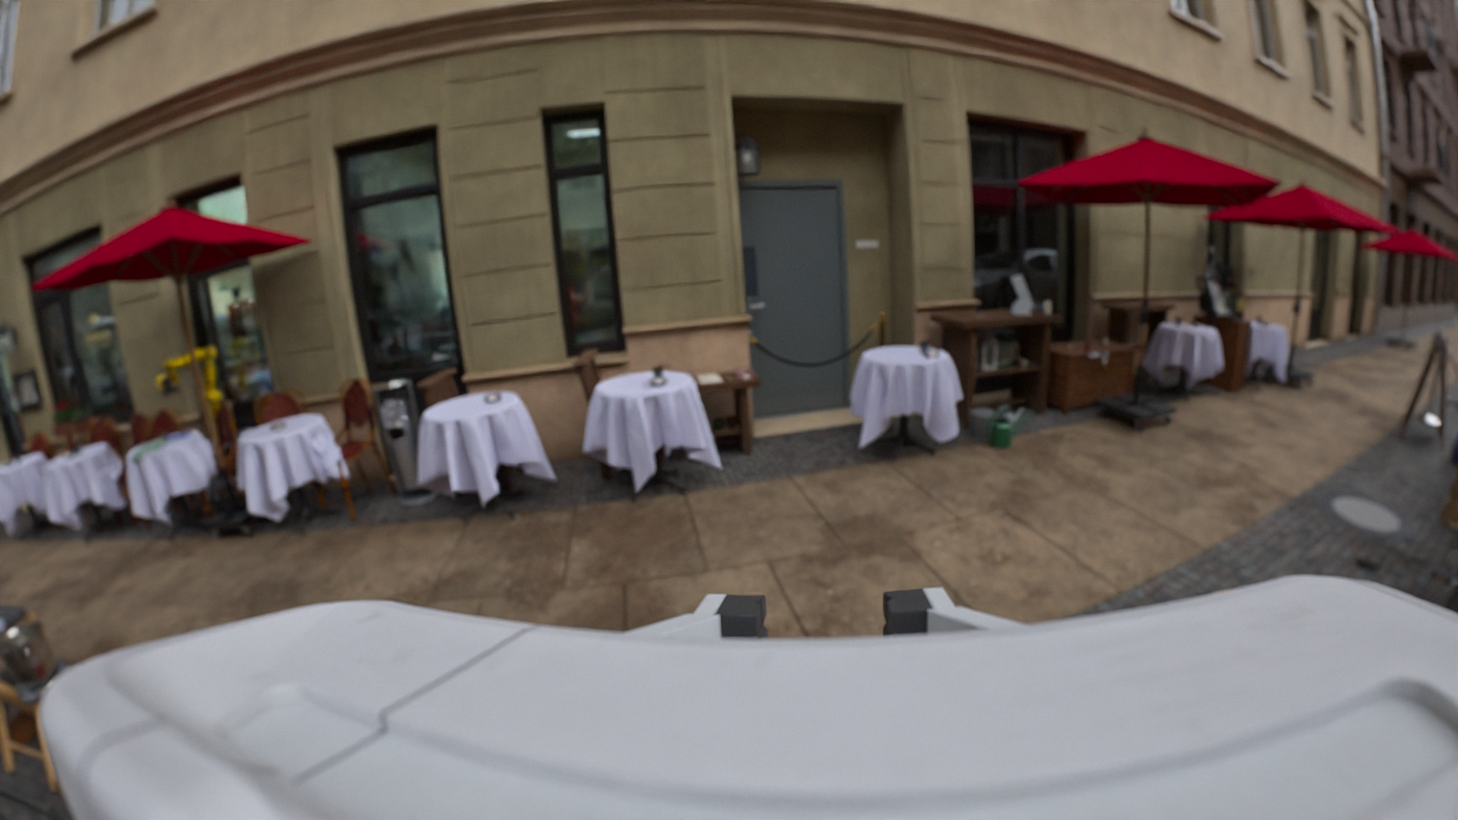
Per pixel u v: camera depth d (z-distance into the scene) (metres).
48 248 2.590
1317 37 4.784
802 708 0.054
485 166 3.421
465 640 0.075
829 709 0.053
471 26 3.032
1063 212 4.838
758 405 4.744
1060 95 4.076
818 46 3.620
